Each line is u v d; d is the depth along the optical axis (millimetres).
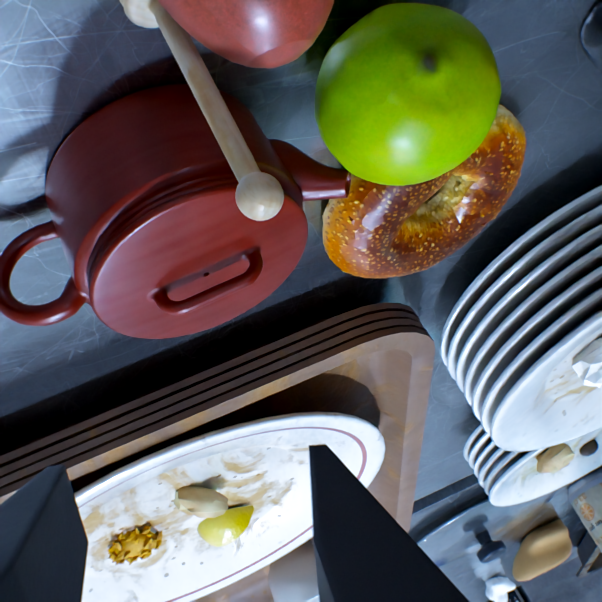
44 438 472
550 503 1173
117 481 483
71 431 473
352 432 570
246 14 237
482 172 437
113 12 306
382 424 637
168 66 334
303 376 492
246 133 340
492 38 397
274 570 767
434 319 597
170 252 328
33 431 499
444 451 824
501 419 542
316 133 399
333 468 76
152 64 330
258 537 679
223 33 243
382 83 316
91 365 471
